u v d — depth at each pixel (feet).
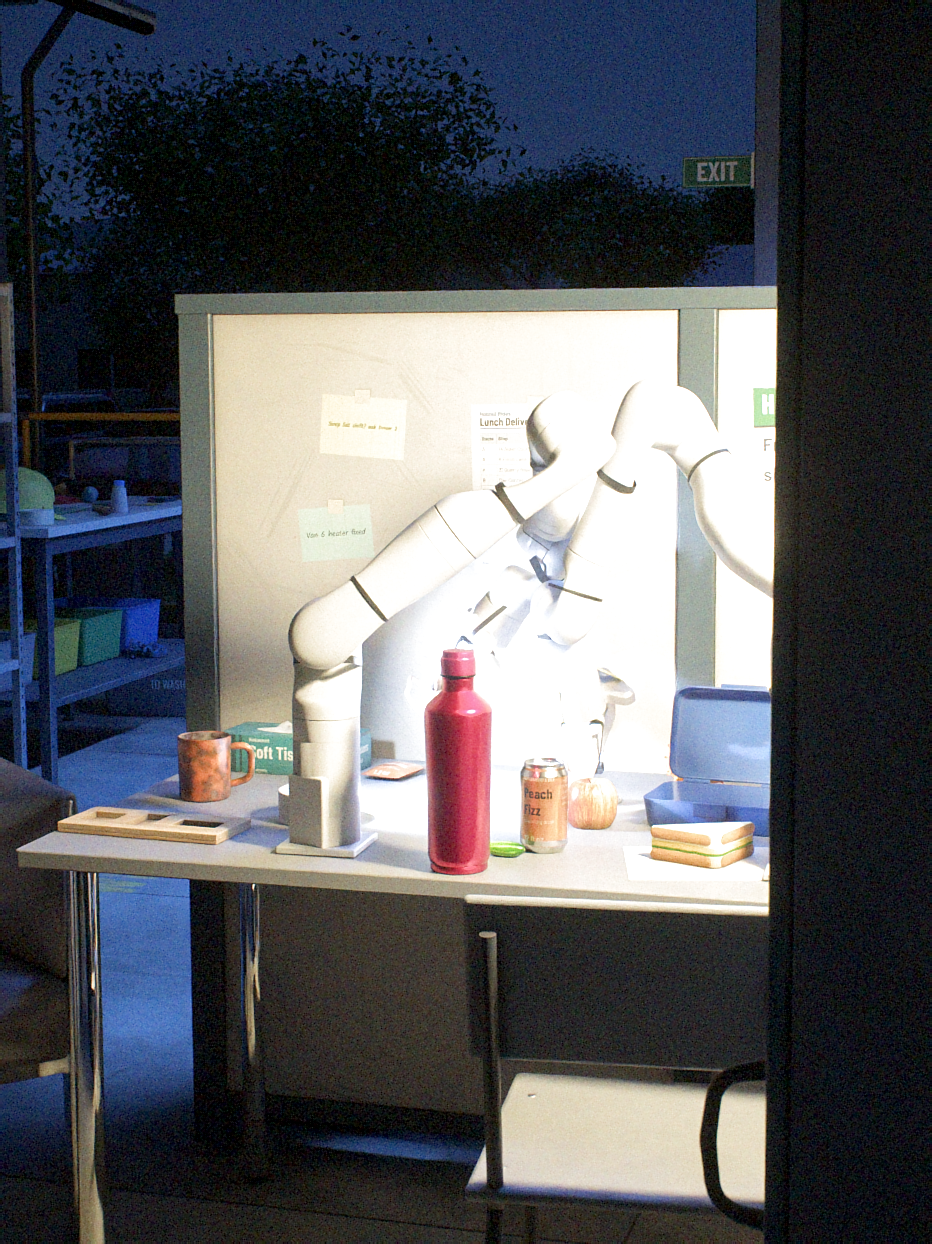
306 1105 11.890
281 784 10.604
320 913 11.750
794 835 4.044
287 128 56.935
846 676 3.925
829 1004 4.007
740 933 7.329
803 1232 4.074
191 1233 10.842
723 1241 10.719
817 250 3.850
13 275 56.611
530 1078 8.900
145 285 147.068
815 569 3.919
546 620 9.493
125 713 26.740
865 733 3.928
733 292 10.643
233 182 58.964
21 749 20.983
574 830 9.540
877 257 3.821
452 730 8.613
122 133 64.513
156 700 26.646
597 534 9.377
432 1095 11.686
